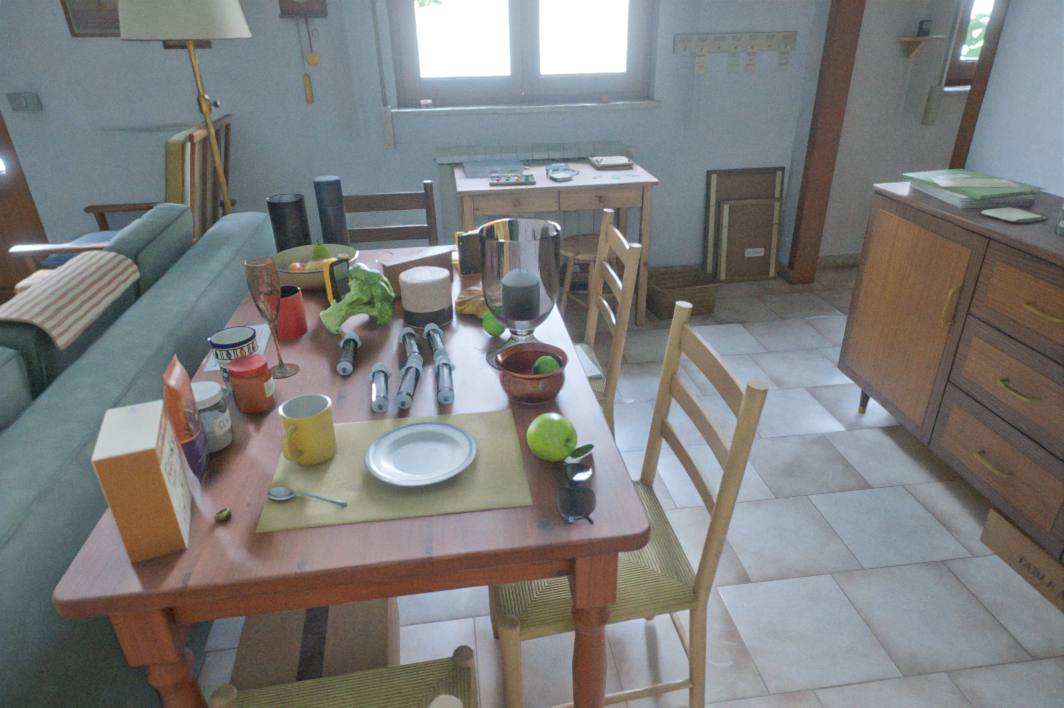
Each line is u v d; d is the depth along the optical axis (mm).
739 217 3799
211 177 3086
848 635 1726
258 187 3439
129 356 1393
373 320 1651
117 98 3180
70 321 1426
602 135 3567
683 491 2239
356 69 3264
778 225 3841
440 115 3363
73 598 881
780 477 2299
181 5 2154
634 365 3032
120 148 3274
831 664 1651
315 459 1116
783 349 3151
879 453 2415
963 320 1989
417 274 1599
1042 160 2222
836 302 3635
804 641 1710
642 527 980
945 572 1911
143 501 904
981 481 1971
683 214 3827
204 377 1405
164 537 936
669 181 3730
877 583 1877
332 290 1700
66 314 1425
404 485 1044
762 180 3776
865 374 2476
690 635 1315
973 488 2237
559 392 1286
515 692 1255
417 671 1123
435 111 3350
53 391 1269
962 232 1967
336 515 1010
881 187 2301
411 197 2408
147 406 970
